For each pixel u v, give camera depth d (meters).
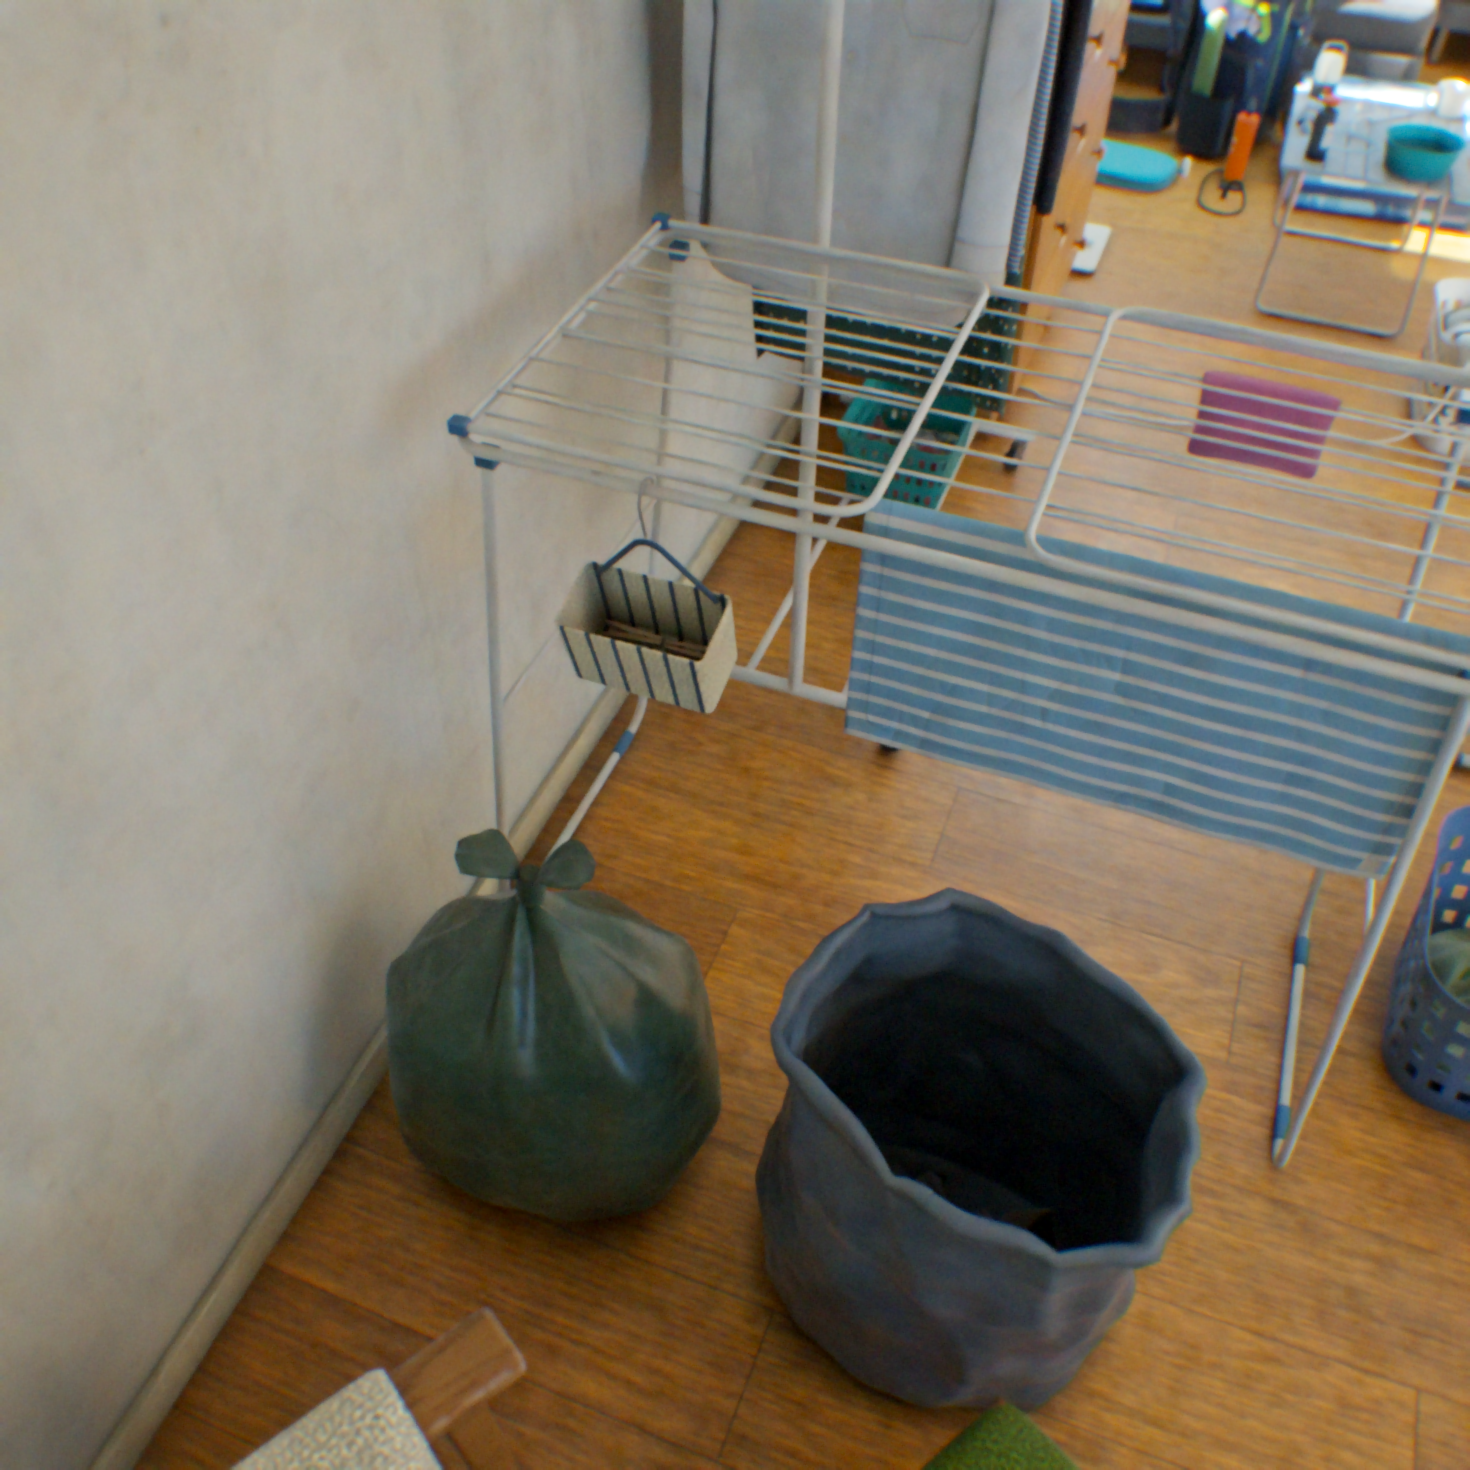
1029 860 2.165
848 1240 1.374
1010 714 1.403
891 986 1.552
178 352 1.130
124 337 1.067
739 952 2.035
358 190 1.302
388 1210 1.741
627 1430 1.551
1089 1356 1.613
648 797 2.258
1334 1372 1.596
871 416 2.784
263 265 1.202
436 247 1.462
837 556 2.726
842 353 2.225
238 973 1.482
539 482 1.873
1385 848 1.336
